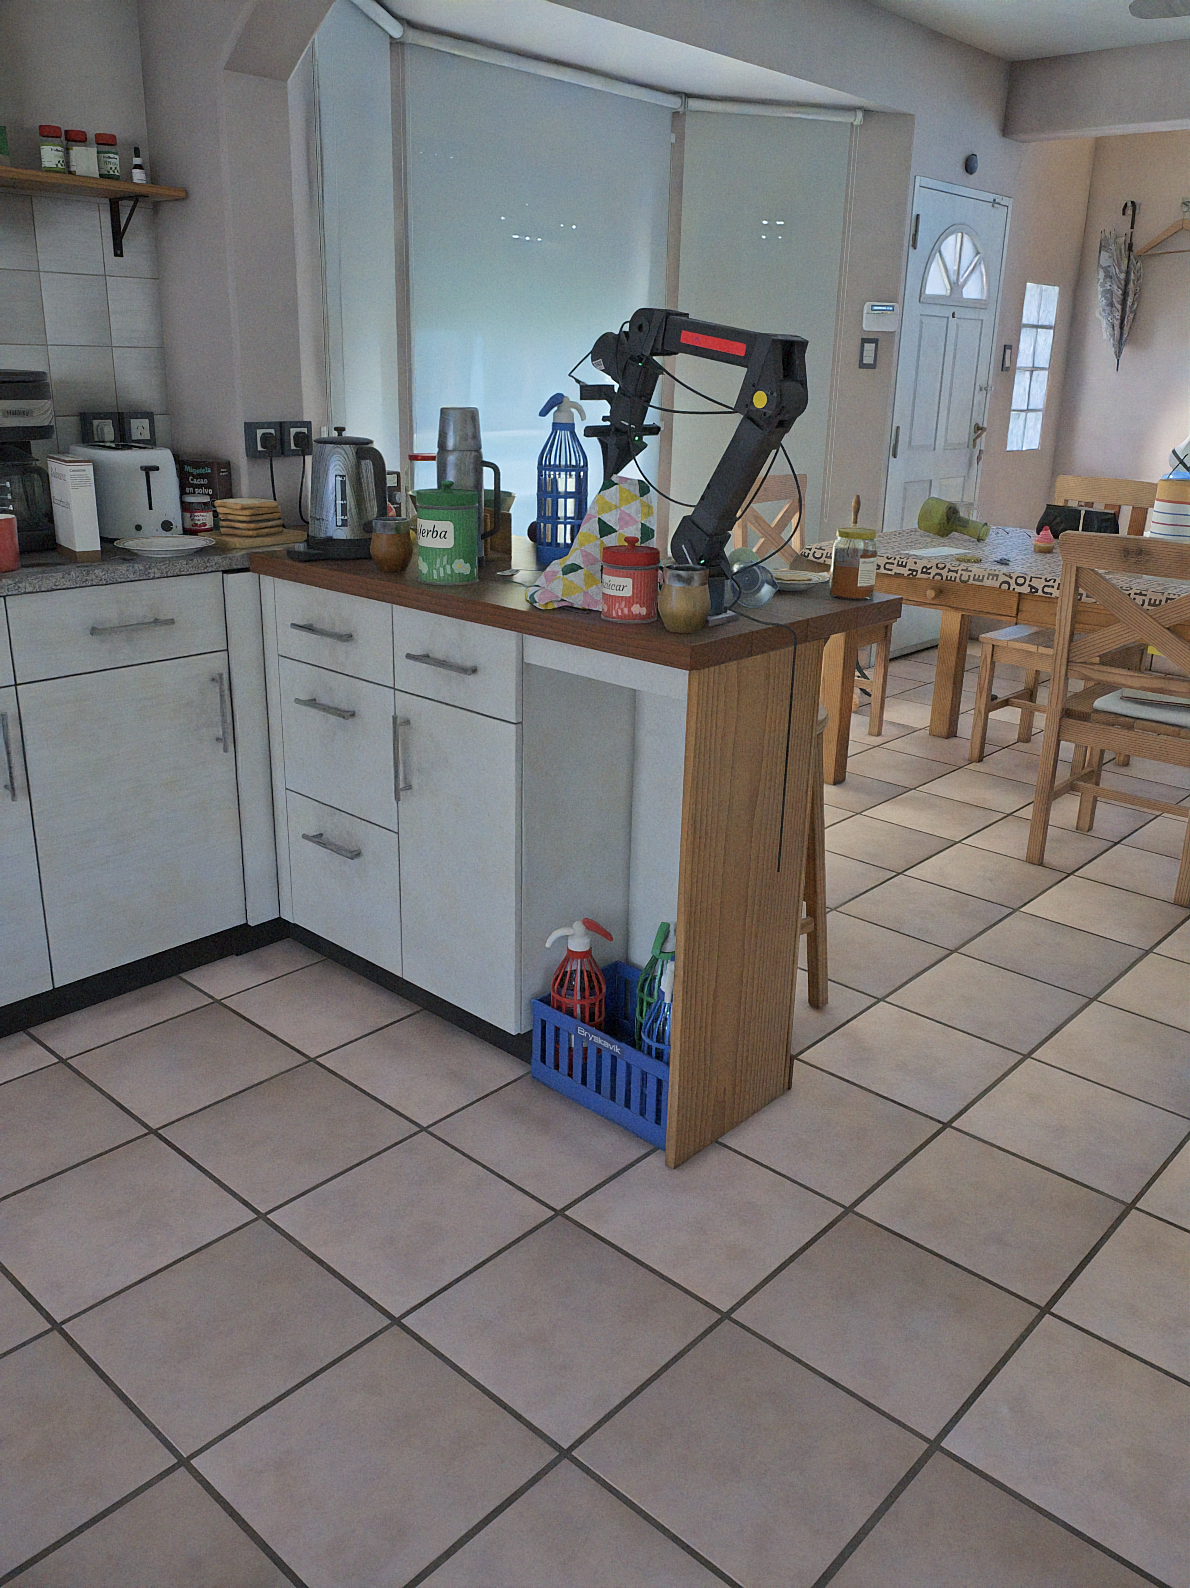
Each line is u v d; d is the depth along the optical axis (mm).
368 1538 1488
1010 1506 1553
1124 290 6198
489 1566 1458
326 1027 2604
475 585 2296
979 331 5855
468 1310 1846
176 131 2758
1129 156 6177
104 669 2450
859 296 5233
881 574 3878
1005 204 5740
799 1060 2533
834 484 5465
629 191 4727
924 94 5067
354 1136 2247
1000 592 3634
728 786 2027
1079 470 6670
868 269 5207
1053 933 3128
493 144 4214
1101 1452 1634
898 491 5632
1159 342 6271
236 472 2891
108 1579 1430
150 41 2750
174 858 2649
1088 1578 1463
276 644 2635
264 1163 2165
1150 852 3670
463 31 3936
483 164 4202
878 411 5406
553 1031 2365
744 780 2058
